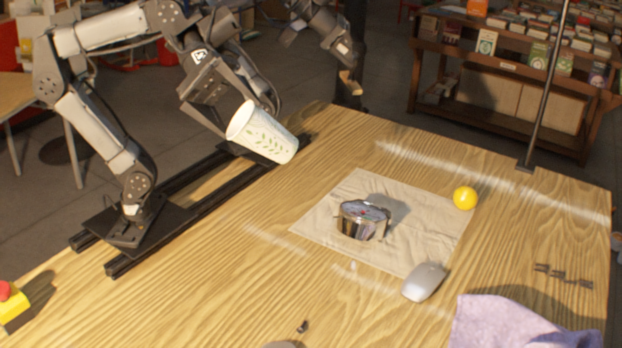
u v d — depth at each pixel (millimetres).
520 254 998
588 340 732
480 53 3207
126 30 748
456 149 1428
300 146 1357
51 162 2884
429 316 834
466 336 787
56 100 768
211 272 906
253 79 1211
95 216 973
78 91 781
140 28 752
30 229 2291
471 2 3280
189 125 3486
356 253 981
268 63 4865
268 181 1208
